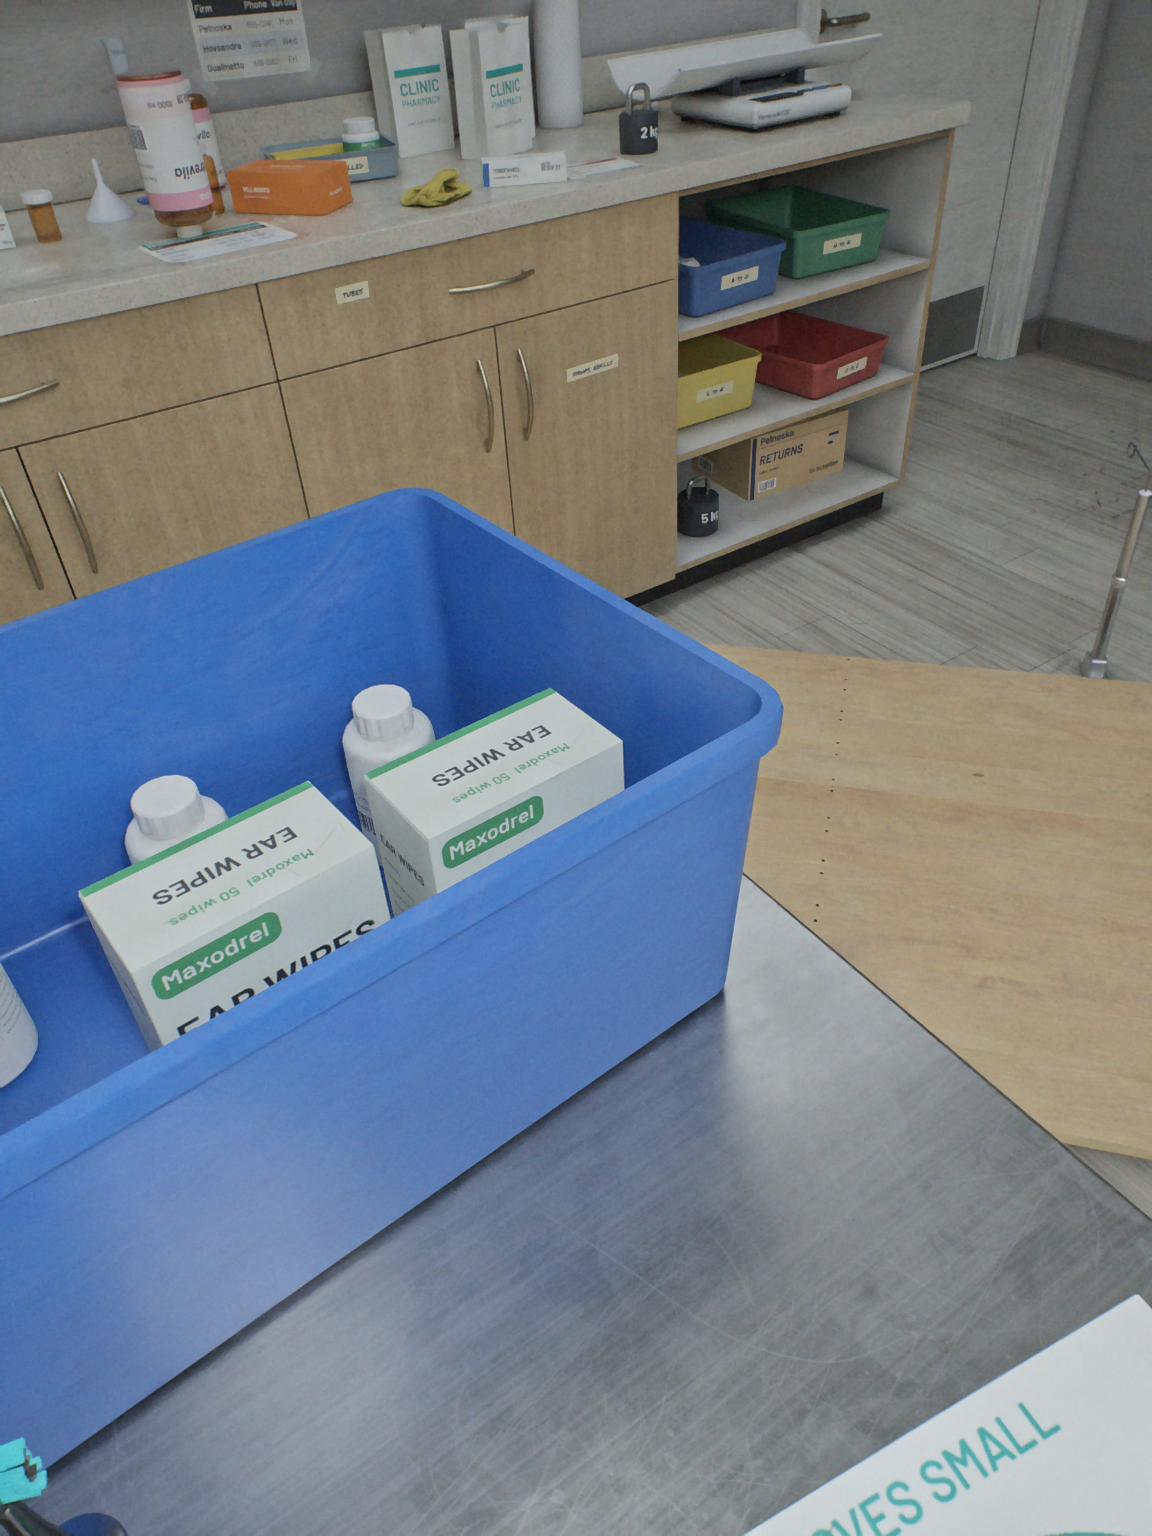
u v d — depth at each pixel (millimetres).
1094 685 2032
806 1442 384
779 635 2448
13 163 1922
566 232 1917
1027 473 3008
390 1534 370
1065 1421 327
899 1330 411
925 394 3488
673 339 2156
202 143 1810
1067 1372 337
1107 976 1510
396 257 1773
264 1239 398
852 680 2087
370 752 563
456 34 2006
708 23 2528
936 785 1838
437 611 642
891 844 1734
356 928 452
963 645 2376
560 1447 387
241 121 2080
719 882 474
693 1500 373
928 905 1629
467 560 593
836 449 2788
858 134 2145
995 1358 402
